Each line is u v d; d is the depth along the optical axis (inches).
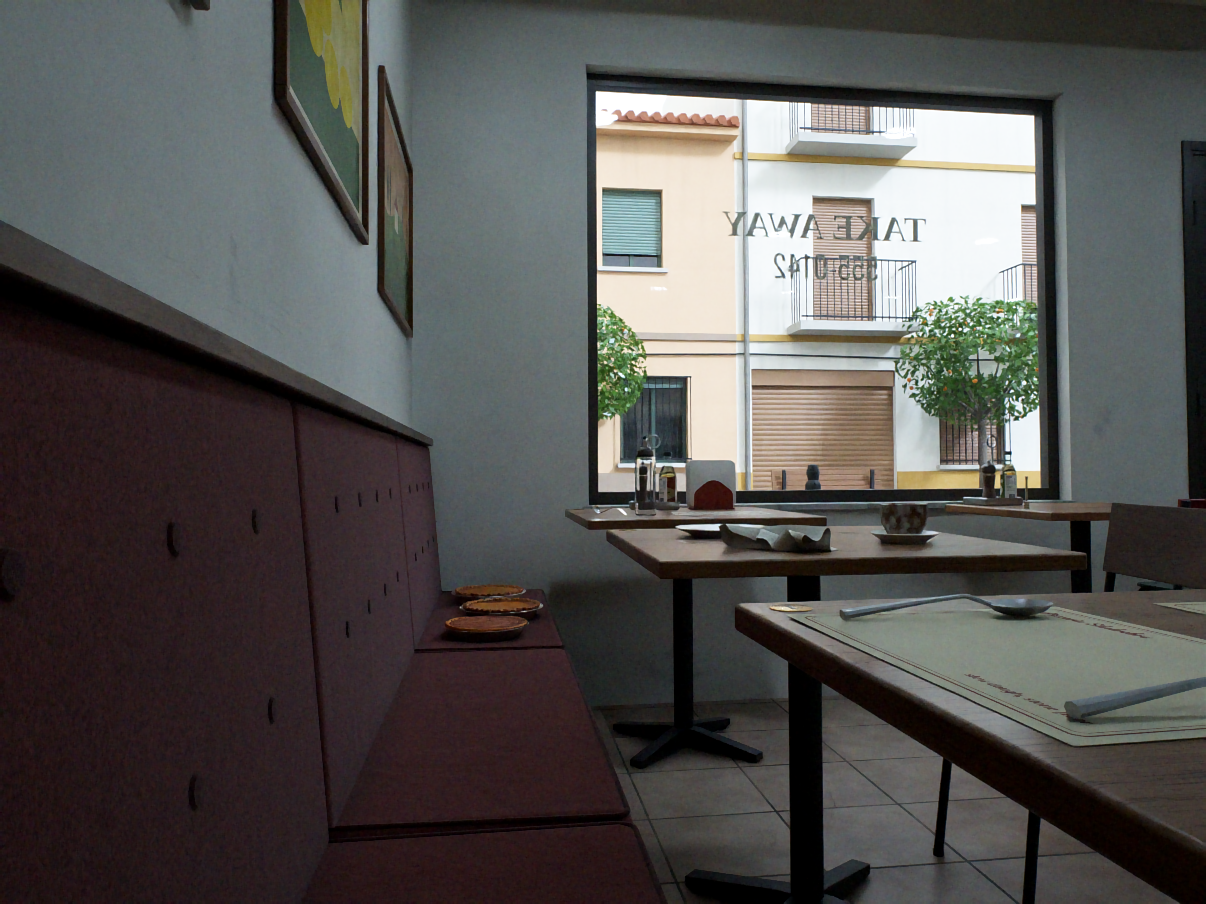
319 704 40.41
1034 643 26.06
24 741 15.84
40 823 16.12
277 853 31.07
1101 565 137.91
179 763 22.91
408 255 117.42
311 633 40.36
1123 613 31.41
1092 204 139.29
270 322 46.08
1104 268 139.30
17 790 15.48
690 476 116.22
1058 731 17.30
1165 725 17.63
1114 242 139.66
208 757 25.07
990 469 122.54
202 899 23.67
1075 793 14.66
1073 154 139.05
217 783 25.62
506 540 125.03
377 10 88.34
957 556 52.82
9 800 15.22
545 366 126.45
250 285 42.34
